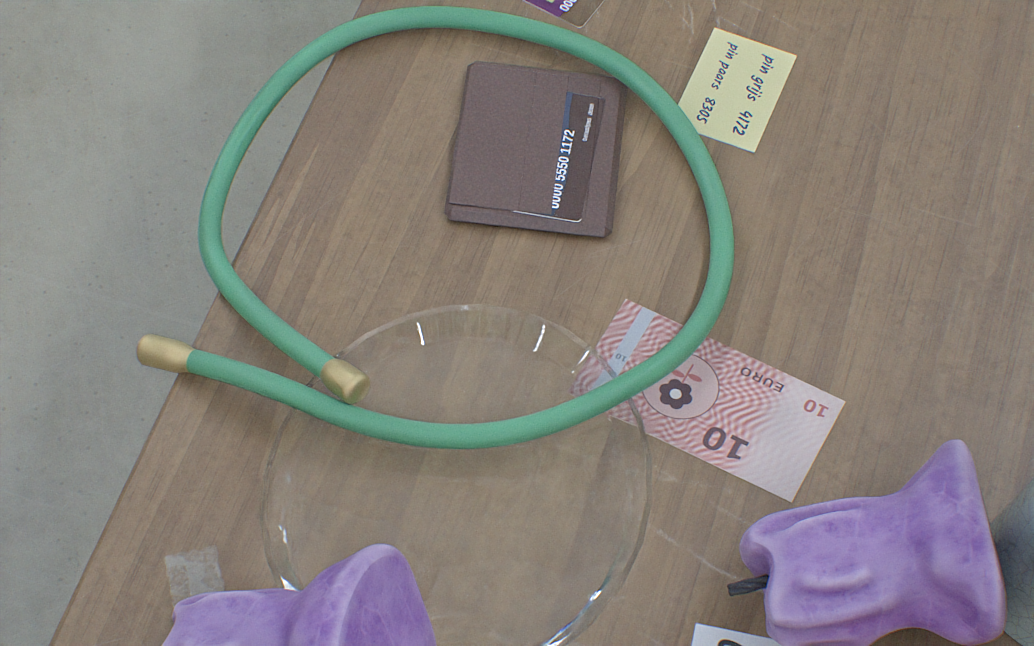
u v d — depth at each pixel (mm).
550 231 1168
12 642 2022
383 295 1148
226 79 2387
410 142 1202
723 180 1195
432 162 1195
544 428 1080
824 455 1105
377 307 1144
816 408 1119
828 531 1006
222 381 1097
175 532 1070
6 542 2078
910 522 995
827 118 1221
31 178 2308
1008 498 1095
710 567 1070
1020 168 1207
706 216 1182
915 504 997
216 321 1136
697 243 1172
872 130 1217
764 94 1228
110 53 2402
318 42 1226
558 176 1181
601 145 1194
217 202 1184
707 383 1125
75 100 2365
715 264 1149
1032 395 1128
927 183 1199
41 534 2084
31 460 2126
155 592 1052
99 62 2394
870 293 1159
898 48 1250
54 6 2436
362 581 947
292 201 1178
